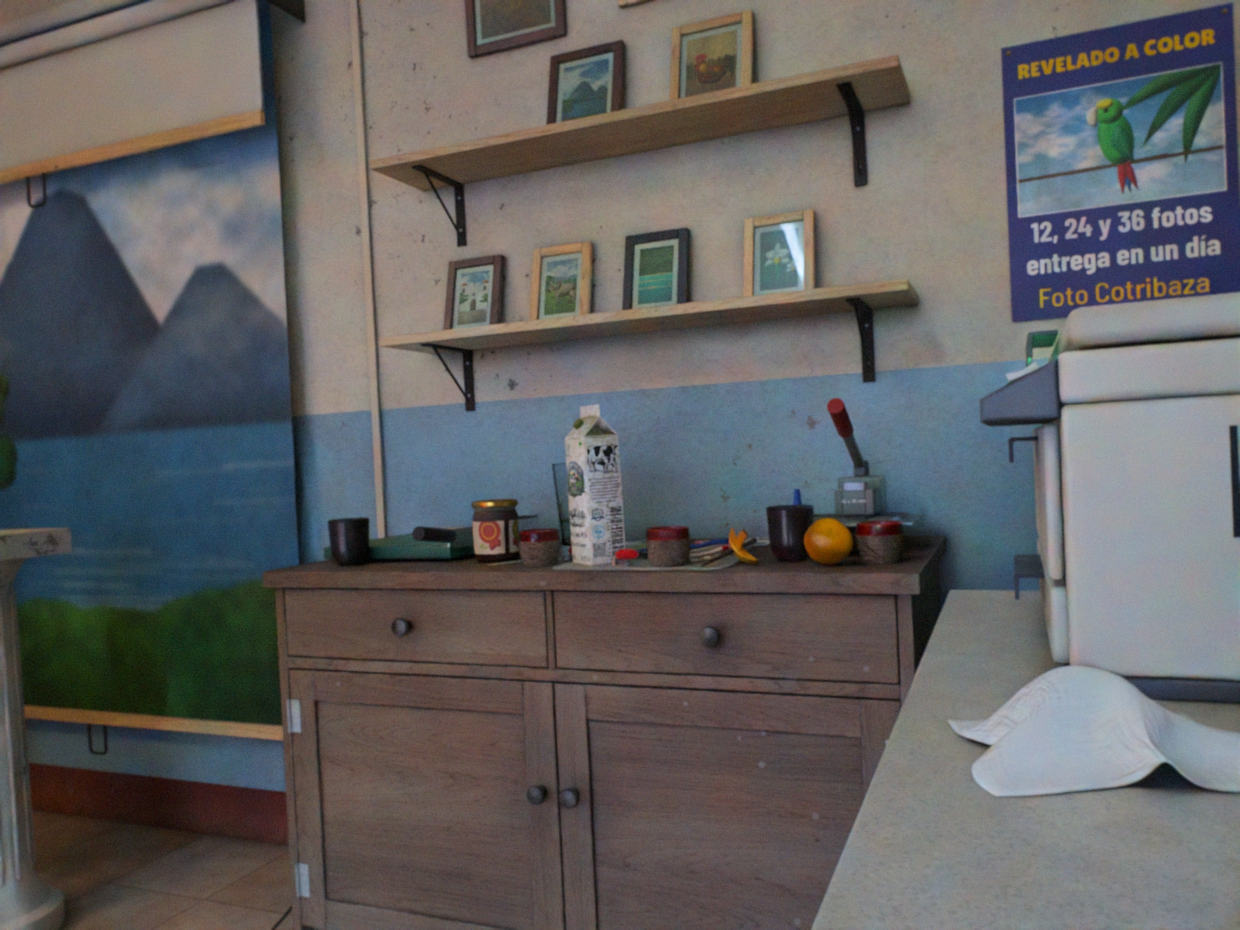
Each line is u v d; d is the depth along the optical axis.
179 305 2.436
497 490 2.164
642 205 2.009
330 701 1.707
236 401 2.372
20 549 1.979
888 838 0.477
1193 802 0.505
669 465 2.003
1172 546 0.691
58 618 2.639
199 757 2.541
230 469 2.387
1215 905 0.395
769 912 1.414
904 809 0.514
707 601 1.427
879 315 1.830
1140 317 0.702
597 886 1.521
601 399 2.057
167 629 2.483
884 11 1.806
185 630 2.459
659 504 2.015
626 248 1.999
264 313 2.331
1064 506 0.722
